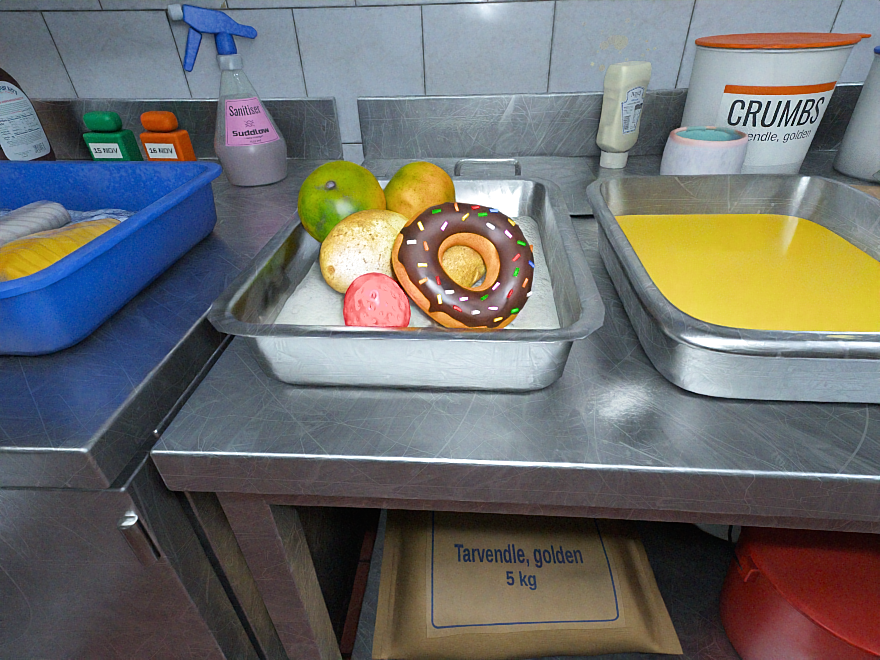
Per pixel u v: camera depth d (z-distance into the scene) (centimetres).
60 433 32.6
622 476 29.2
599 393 34.3
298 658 54.5
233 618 51.3
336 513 87.4
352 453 30.4
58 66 84.3
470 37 77.5
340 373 33.7
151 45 81.4
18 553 40.6
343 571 92.8
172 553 40.8
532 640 76.8
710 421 31.8
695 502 30.1
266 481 31.8
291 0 76.4
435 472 30.2
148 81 84.5
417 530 86.5
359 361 32.8
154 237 48.4
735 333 28.8
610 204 54.2
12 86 77.6
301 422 32.7
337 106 84.5
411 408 33.5
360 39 78.6
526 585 79.4
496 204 55.7
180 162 59.8
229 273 51.3
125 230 42.2
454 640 76.0
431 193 44.5
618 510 36.5
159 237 49.1
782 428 31.2
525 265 33.7
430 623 75.7
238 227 61.8
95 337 41.9
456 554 82.2
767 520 35.9
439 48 78.6
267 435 31.8
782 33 68.4
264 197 71.2
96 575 41.9
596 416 32.4
